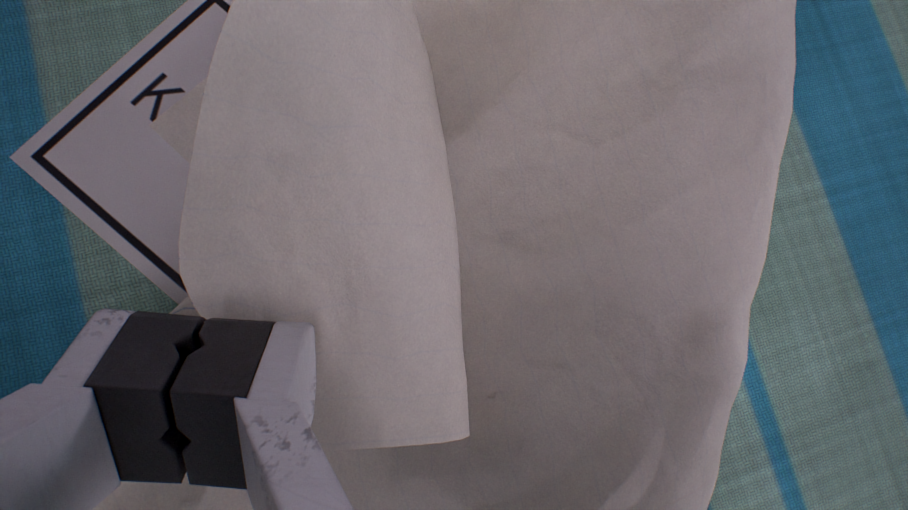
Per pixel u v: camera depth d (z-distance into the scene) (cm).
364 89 10.4
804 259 15.9
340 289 10.8
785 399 15.1
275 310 10.5
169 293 12.9
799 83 16.9
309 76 9.4
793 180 16.3
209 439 8.3
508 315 13.2
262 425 7.5
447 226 12.1
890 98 17.4
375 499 12.7
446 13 14.4
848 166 16.7
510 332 13.1
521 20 14.1
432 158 12.0
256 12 8.4
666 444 12.2
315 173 10.1
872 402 15.5
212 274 9.7
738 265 12.8
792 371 15.2
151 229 13.1
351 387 10.8
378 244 11.0
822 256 16.0
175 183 13.3
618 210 13.1
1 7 13.4
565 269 13.1
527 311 13.1
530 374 12.9
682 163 13.0
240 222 9.7
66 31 13.6
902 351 15.9
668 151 13.1
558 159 13.6
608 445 12.3
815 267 15.9
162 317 9.0
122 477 8.7
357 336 10.9
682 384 12.4
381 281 11.1
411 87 11.5
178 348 8.7
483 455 12.7
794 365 15.3
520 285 13.3
